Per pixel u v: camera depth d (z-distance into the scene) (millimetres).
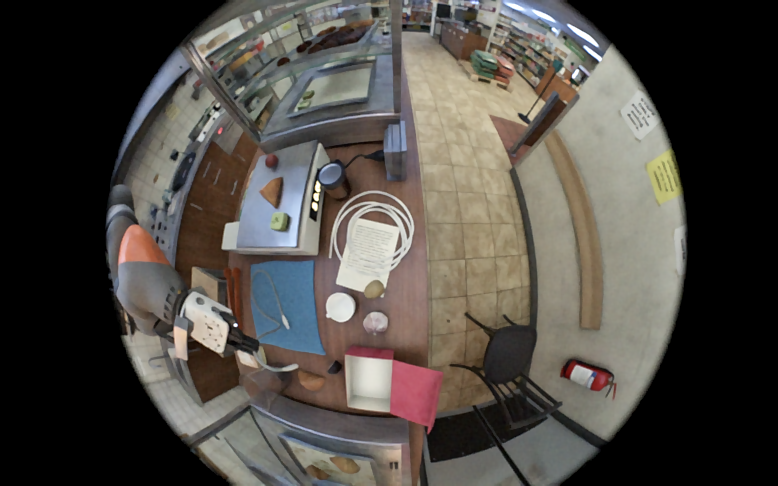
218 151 811
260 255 413
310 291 387
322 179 352
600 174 423
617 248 350
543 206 1057
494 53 1617
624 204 274
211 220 876
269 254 387
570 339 621
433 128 1598
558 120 634
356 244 417
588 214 577
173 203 511
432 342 1164
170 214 489
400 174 453
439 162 1492
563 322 744
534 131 1108
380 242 417
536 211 1156
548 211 1001
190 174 555
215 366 582
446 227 1355
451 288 1253
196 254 698
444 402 1022
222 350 152
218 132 727
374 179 455
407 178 454
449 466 335
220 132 753
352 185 452
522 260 1283
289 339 358
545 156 915
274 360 344
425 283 395
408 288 393
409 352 359
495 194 1420
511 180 1458
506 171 1482
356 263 407
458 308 1217
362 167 465
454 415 878
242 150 1139
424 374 262
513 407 731
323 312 381
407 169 461
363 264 402
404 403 261
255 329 363
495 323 1176
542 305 1031
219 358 674
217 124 671
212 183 833
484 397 1005
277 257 412
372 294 346
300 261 409
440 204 1398
